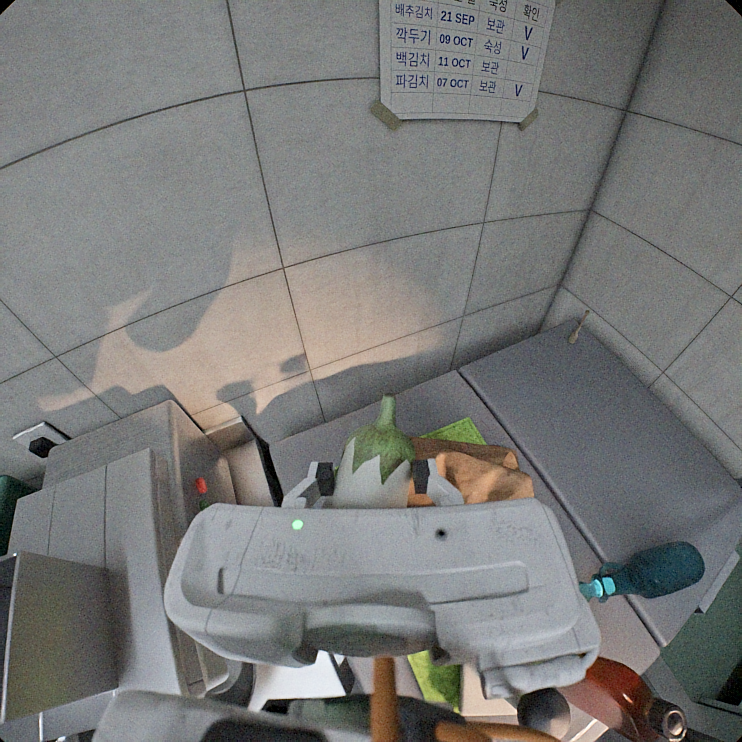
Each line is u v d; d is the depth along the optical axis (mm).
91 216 270
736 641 789
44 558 183
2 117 163
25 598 149
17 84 154
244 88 255
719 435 501
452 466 483
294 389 668
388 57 278
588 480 512
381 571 122
